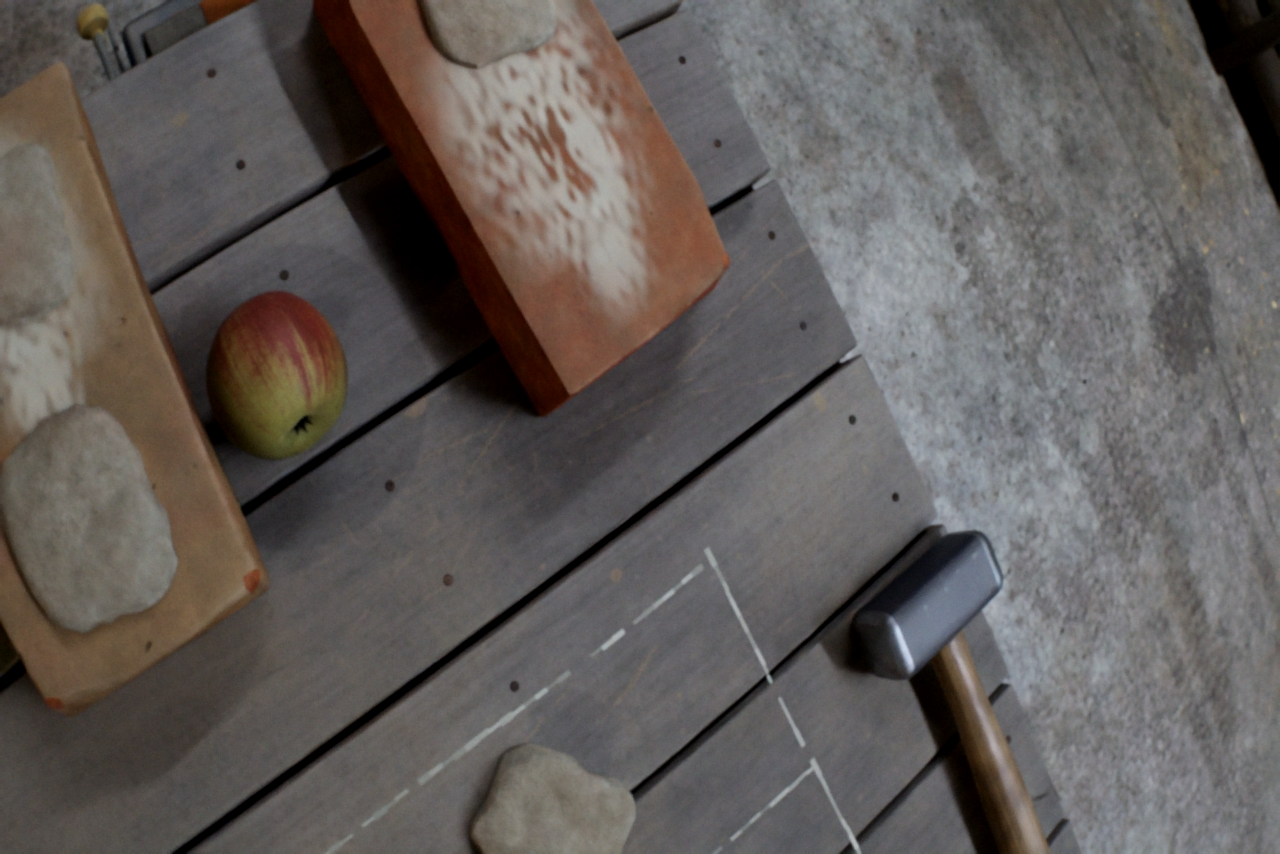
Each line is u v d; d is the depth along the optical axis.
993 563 0.525
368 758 0.430
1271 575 1.361
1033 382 1.188
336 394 0.399
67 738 0.378
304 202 0.466
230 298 0.431
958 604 0.513
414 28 0.415
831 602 0.529
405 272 0.464
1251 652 1.320
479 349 0.482
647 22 0.543
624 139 0.446
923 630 0.502
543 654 0.467
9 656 0.352
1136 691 1.202
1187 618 1.260
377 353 0.455
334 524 0.438
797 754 0.510
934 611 0.506
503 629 0.461
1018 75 1.257
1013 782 0.528
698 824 0.485
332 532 0.437
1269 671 1.337
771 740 0.505
